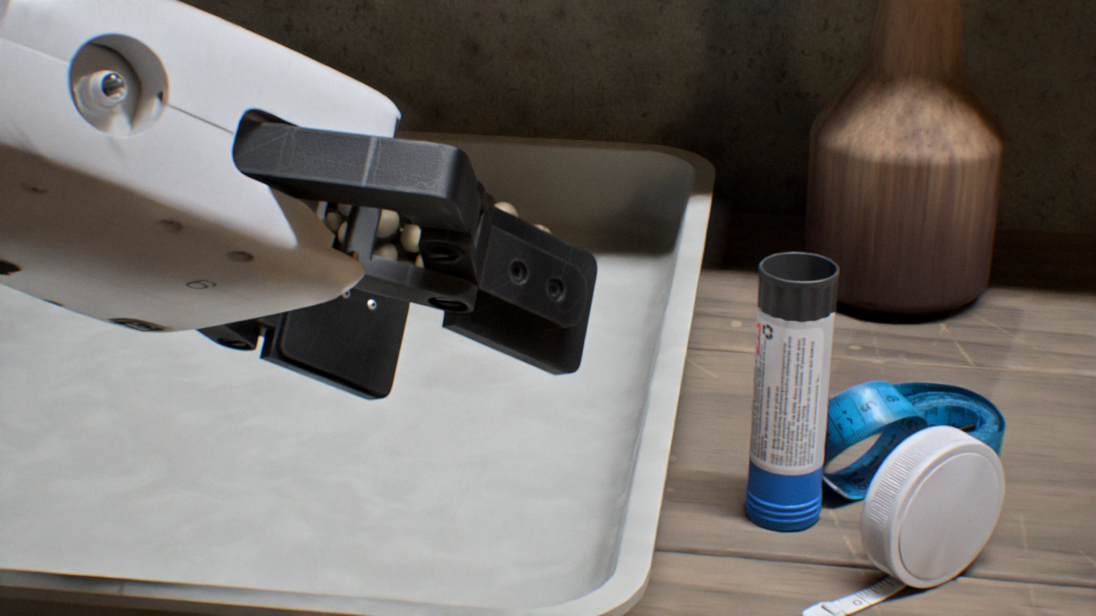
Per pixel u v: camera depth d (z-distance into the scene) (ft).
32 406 2.389
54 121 1.243
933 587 2.050
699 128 3.072
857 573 2.075
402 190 1.308
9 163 1.246
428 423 2.358
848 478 2.252
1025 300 2.754
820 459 2.136
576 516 2.154
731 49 3.012
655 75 3.048
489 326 1.488
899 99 2.582
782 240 2.956
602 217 2.964
